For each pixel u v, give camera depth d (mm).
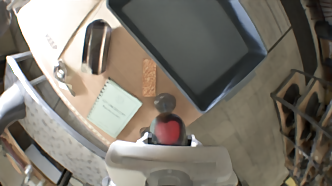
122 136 500
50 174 1025
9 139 471
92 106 443
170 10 380
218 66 446
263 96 1515
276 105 1477
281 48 1342
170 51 418
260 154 1895
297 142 1243
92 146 604
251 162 1928
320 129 655
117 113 460
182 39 410
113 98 442
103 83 432
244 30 376
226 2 343
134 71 430
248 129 1649
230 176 164
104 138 497
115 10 304
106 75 425
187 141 254
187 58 429
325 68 1564
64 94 427
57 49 369
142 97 459
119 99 445
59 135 532
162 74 442
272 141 1836
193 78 451
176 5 376
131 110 461
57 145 551
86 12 349
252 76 366
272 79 1457
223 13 393
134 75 434
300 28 1267
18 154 524
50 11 317
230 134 1631
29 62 1081
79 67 405
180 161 184
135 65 425
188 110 489
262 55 364
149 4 368
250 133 1679
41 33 336
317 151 748
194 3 378
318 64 1500
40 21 318
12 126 593
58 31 350
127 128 490
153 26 391
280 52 1357
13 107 359
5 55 693
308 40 1333
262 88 1477
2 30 100
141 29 390
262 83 1456
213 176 155
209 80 458
